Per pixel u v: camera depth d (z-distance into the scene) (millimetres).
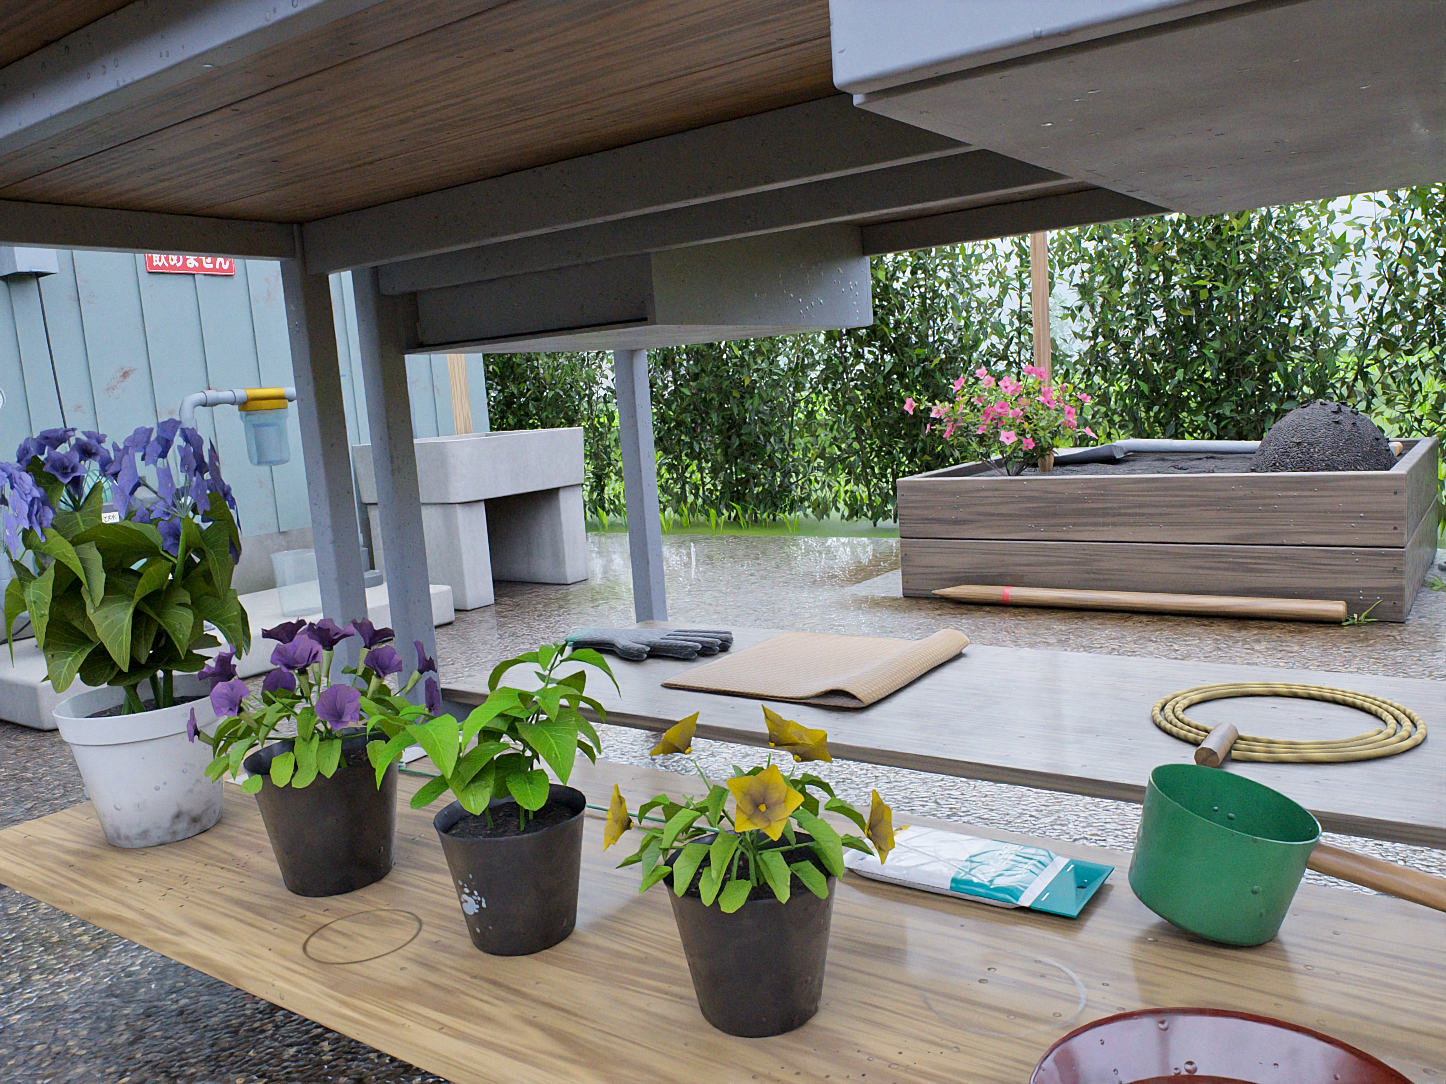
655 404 4700
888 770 1614
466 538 3106
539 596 3271
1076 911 750
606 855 917
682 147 999
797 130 931
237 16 553
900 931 756
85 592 936
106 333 2770
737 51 773
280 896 884
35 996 1140
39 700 2146
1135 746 1084
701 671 1463
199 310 2956
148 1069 995
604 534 4639
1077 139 471
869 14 359
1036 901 768
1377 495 2230
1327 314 3166
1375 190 698
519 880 744
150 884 926
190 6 574
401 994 722
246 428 3076
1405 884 659
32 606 932
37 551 991
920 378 4111
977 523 2726
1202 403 3634
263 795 861
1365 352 3190
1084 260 3667
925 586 2832
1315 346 3611
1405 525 2212
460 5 646
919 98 381
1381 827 879
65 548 923
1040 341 3027
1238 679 1281
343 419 1378
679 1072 618
